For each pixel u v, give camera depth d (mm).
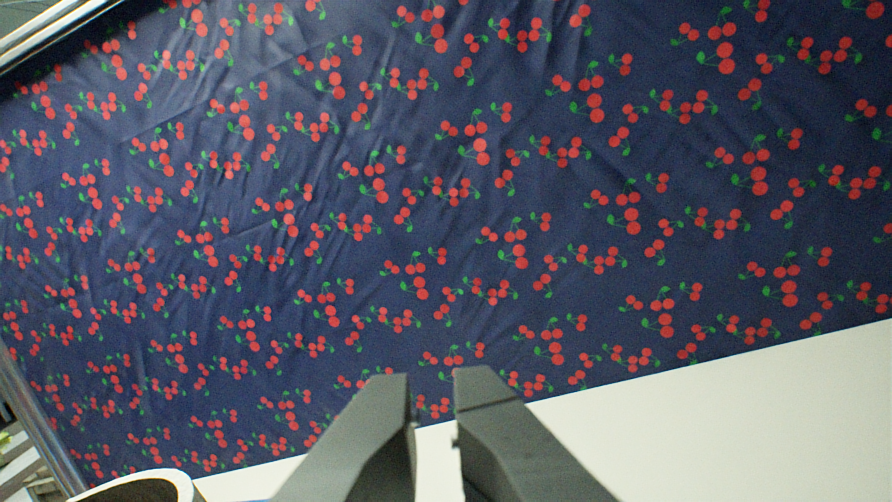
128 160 791
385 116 692
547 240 693
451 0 636
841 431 501
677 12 591
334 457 103
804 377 592
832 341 633
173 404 906
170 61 733
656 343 700
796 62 580
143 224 817
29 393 960
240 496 823
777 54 582
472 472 110
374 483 104
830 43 569
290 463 865
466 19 639
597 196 664
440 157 692
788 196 619
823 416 527
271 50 699
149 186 796
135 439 947
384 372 800
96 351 909
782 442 516
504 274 718
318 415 848
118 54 746
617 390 708
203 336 852
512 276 716
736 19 581
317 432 858
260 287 804
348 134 709
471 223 708
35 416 959
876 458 459
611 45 614
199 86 734
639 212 659
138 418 932
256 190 760
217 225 790
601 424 652
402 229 730
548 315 721
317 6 671
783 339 665
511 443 102
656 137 631
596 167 655
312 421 854
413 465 121
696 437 568
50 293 895
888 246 611
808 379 587
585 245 684
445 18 643
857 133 587
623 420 643
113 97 767
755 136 609
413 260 740
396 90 680
